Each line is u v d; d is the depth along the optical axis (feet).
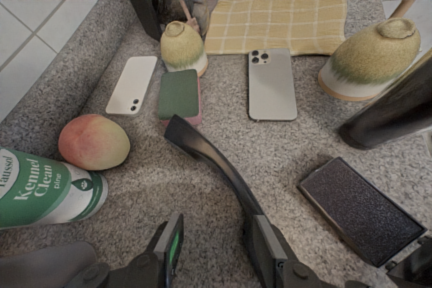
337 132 0.736
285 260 0.232
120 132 0.740
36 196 0.497
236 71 0.977
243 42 1.049
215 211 0.679
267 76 0.881
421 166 0.639
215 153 0.585
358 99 0.772
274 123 0.801
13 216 0.471
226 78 0.966
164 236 0.281
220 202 0.690
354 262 0.555
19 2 0.792
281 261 0.233
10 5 0.767
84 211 0.674
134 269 0.214
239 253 0.607
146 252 0.242
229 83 0.947
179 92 0.839
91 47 1.048
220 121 0.852
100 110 1.017
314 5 1.087
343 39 0.928
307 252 0.580
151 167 0.805
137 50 1.210
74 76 0.969
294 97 0.809
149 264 0.221
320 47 0.926
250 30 1.091
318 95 0.827
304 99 0.830
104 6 1.108
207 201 0.700
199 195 0.715
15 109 0.782
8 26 0.766
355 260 0.556
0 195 0.428
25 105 0.787
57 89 0.894
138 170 0.809
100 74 1.132
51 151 0.905
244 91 0.908
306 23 1.033
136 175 0.800
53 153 0.915
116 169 0.830
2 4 0.745
